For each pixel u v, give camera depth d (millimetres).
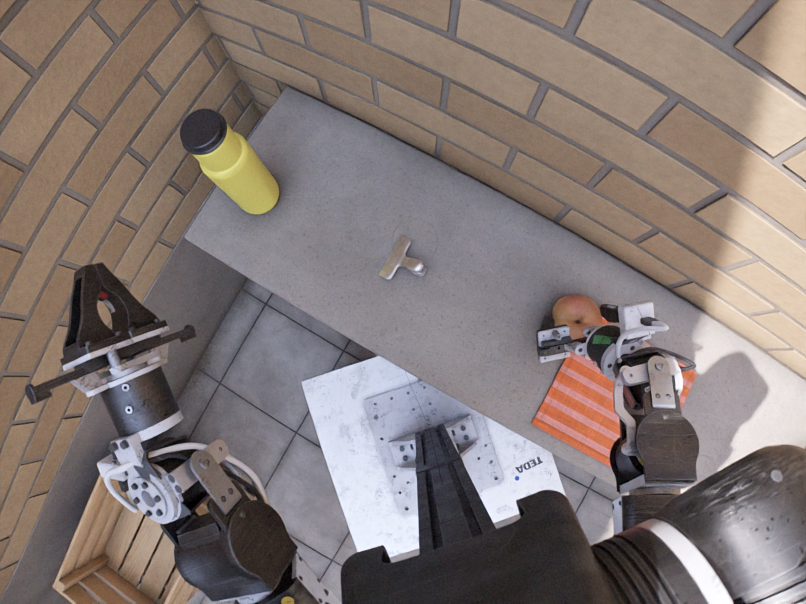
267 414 1338
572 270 707
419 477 515
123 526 1067
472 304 699
